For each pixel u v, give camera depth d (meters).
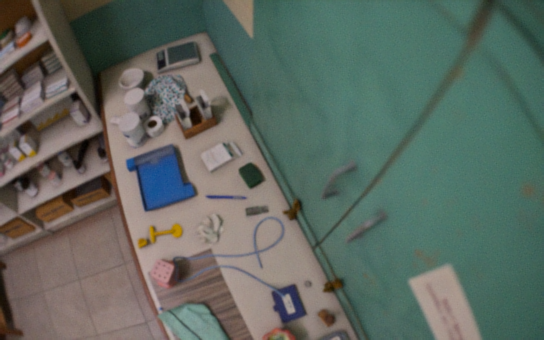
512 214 0.199
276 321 0.799
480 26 0.171
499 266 0.224
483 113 0.208
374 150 0.417
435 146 0.291
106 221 1.816
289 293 0.826
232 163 1.029
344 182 0.550
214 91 1.172
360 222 0.543
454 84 0.231
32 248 1.664
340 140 0.505
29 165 1.107
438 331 0.365
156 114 1.102
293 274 0.866
